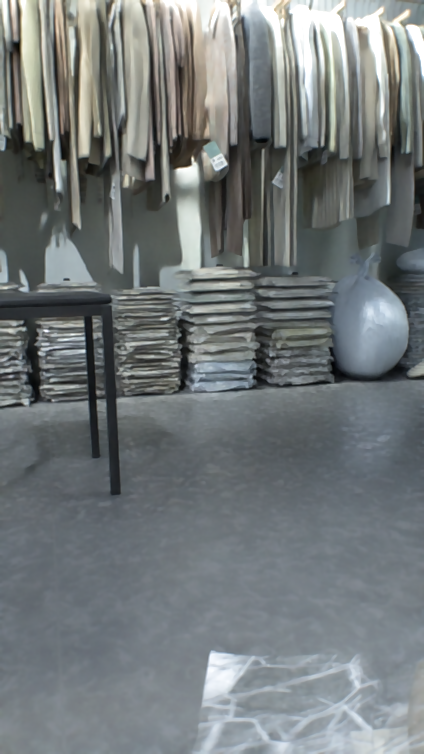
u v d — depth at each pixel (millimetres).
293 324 2629
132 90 2173
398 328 2628
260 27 2253
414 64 2511
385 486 1401
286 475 1490
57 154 2138
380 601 914
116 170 2257
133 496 1368
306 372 2665
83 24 2106
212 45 2479
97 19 2108
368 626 850
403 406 2214
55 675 756
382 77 2419
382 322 2616
